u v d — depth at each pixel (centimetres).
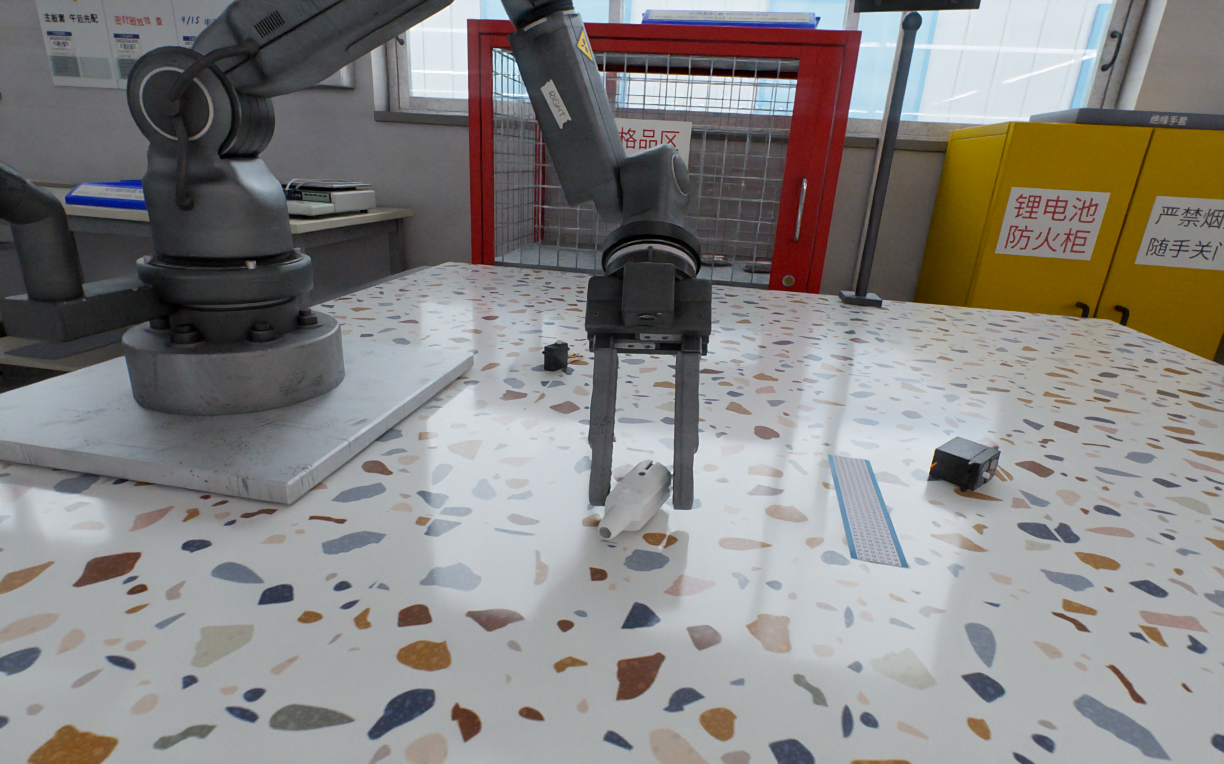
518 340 72.5
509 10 41.4
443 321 78.6
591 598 30.6
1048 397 64.0
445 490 39.5
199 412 44.1
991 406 60.4
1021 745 24.0
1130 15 184.8
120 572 30.4
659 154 44.3
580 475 42.5
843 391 62.1
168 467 37.3
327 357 49.2
